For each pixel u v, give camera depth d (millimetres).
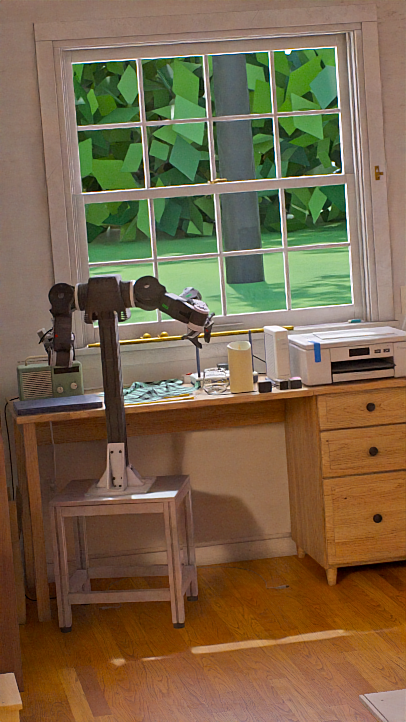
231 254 7099
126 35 6852
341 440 6585
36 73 6822
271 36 6974
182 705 5370
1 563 5561
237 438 7122
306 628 6116
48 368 6645
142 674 5716
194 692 5490
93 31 6827
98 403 6424
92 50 6939
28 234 6882
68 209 6889
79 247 6979
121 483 6353
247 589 6706
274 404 7068
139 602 6627
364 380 6654
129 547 7089
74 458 7010
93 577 6621
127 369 7010
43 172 6867
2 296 6889
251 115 7087
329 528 6616
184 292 6355
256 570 6993
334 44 7113
